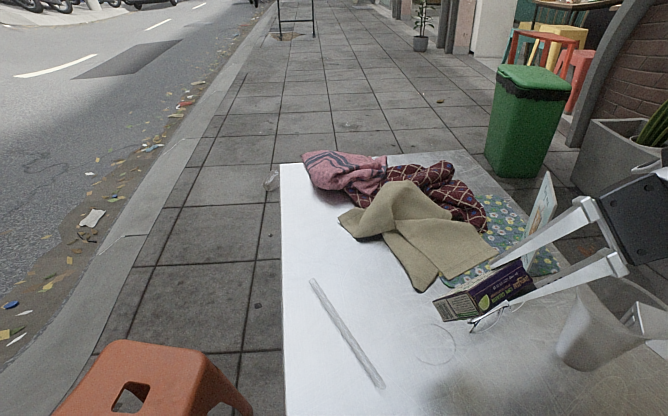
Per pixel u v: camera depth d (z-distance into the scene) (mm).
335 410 413
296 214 730
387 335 497
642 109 1719
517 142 1743
